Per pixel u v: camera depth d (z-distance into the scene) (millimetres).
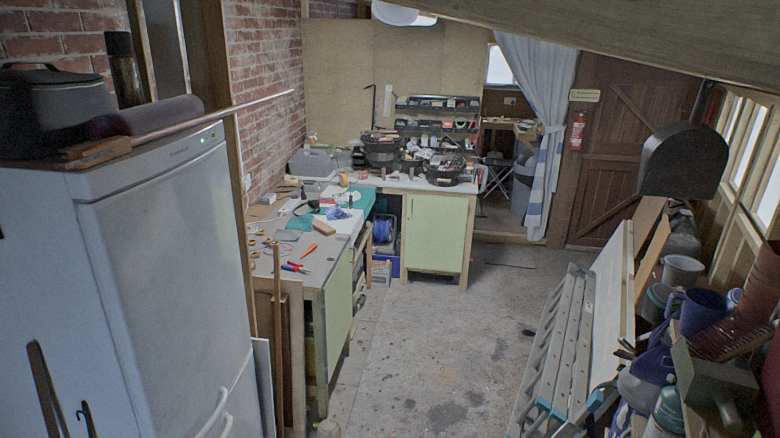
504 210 5434
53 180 949
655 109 4084
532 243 4769
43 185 958
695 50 817
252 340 1928
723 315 957
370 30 3758
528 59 4109
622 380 1341
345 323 2840
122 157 1045
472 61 3732
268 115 3335
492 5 839
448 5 850
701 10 284
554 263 4447
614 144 4237
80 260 1027
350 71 3919
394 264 4056
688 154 1421
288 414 2494
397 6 1968
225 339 1564
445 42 3705
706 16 285
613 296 2729
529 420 2395
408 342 3294
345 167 3821
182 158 1225
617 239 3455
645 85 3994
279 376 2278
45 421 1223
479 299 3832
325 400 2577
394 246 4318
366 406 2736
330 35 3823
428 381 2939
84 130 1104
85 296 1070
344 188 3541
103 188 981
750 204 2584
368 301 3768
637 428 1256
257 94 3125
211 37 1521
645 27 293
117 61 1305
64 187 952
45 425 1230
